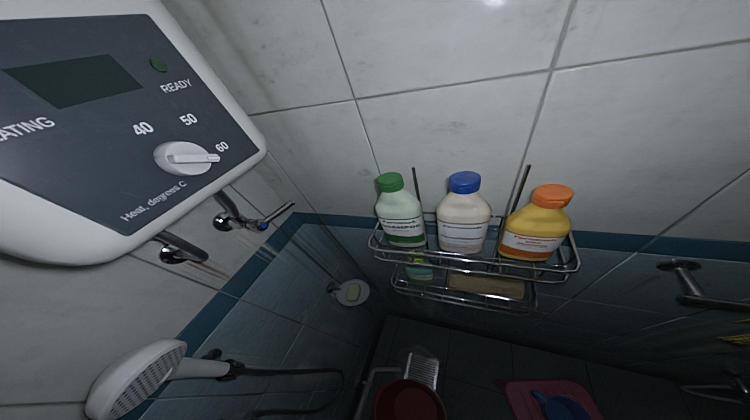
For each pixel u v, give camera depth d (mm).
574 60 204
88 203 158
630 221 338
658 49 185
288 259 613
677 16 169
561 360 1134
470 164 329
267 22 245
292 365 671
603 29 184
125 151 172
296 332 672
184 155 184
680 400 953
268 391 593
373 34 229
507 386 960
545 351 1175
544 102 239
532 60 212
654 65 193
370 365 1291
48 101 139
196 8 253
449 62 231
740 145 224
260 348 554
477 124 277
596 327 720
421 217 363
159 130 189
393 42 230
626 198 307
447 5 197
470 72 234
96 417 218
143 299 341
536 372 1119
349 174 420
